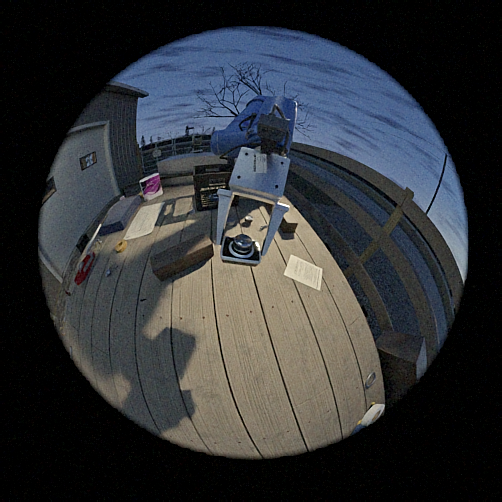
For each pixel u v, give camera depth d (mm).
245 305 451
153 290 405
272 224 228
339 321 415
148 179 780
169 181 1139
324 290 534
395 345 195
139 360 175
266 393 203
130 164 2310
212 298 450
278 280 553
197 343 313
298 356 315
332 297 512
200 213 831
